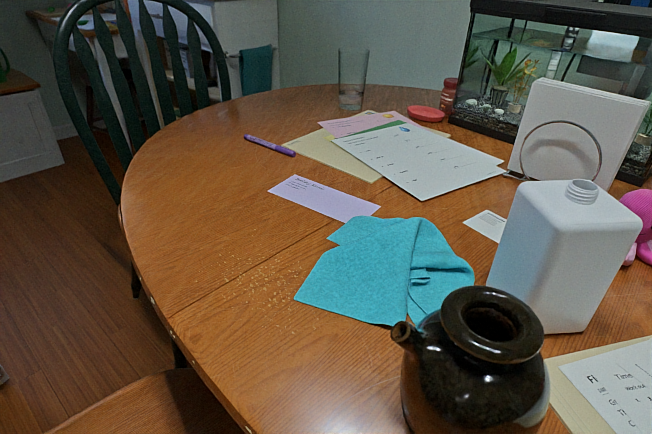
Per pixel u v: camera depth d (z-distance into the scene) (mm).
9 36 2258
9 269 1611
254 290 495
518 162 749
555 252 380
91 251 1718
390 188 713
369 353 425
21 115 2124
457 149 846
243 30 1577
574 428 361
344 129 920
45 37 2285
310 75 1693
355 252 536
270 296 488
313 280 511
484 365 293
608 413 372
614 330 461
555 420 371
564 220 368
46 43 2365
